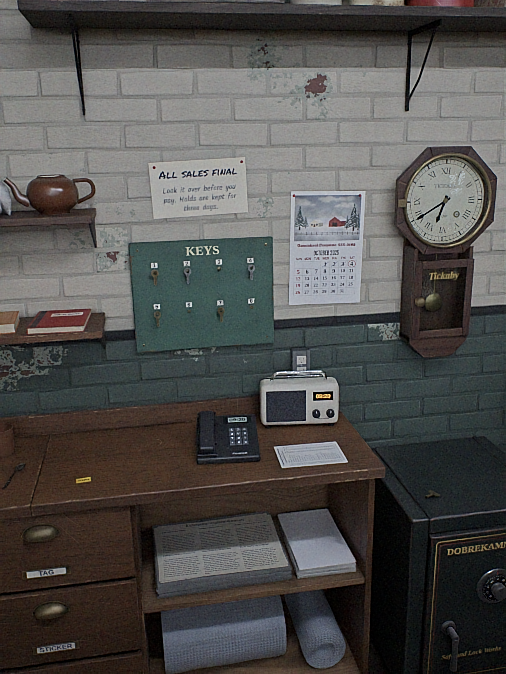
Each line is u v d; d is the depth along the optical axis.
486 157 2.188
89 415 2.163
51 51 1.866
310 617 2.372
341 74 2.030
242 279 2.129
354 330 2.276
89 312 2.015
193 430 2.167
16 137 1.911
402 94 2.082
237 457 1.938
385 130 2.102
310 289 2.199
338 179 2.121
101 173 1.984
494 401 2.460
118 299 2.098
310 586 2.030
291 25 1.879
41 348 2.097
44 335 1.861
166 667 2.215
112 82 1.916
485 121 2.153
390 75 2.057
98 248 2.044
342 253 2.184
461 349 2.375
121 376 2.170
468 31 2.047
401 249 2.224
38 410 2.154
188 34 1.919
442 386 2.403
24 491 1.806
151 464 1.943
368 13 1.744
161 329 2.126
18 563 1.796
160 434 2.142
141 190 2.016
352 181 2.127
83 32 1.868
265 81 1.996
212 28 1.903
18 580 1.811
